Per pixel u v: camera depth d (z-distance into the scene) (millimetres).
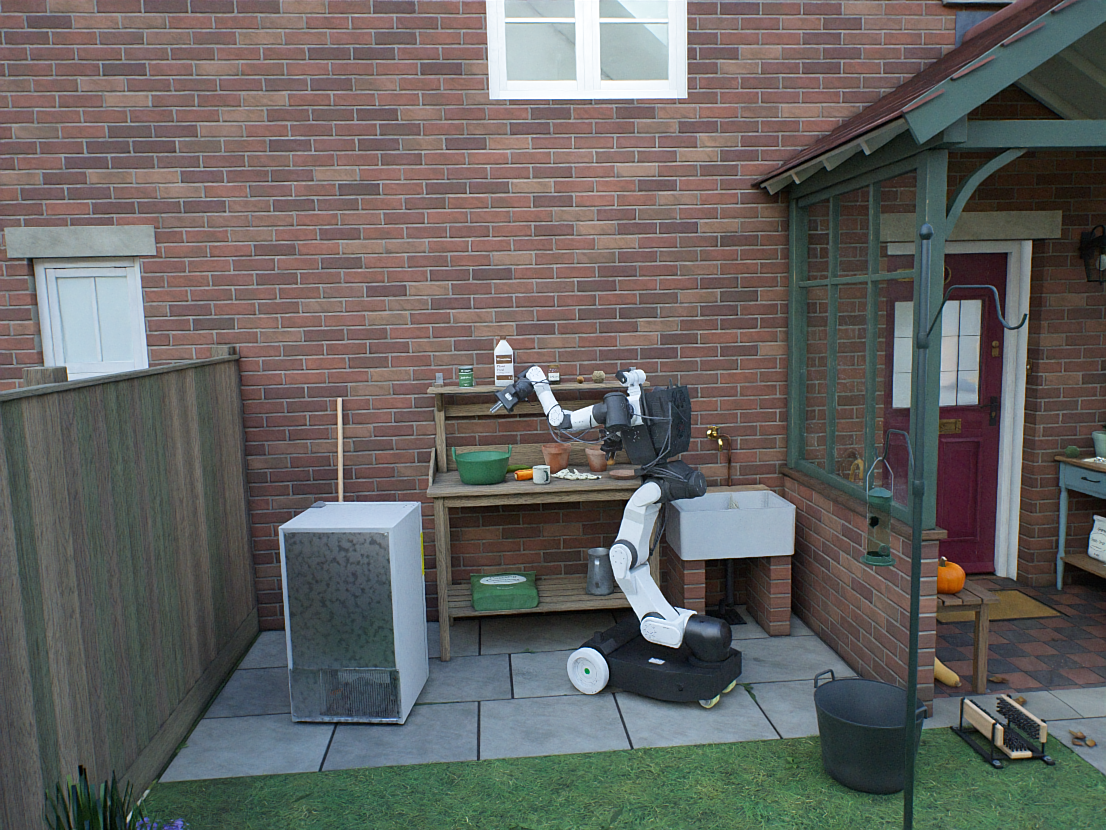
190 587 3526
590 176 4354
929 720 3339
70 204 4152
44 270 4239
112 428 2846
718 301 4495
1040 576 4865
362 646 3380
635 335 4480
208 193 4201
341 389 4381
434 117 4249
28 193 4128
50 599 2409
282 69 4158
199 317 4273
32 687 2305
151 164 4161
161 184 4177
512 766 3093
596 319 4451
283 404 4365
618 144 4345
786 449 4634
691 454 4590
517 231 4357
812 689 3651
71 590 2526
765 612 4295
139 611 3013
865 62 4402
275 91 4168
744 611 4612
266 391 4349
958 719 3342
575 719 3437
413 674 3578
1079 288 4663
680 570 4236
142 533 3067
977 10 4418
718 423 4581
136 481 3033
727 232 4453
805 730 3299
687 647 3725
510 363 4273
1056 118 4529
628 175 4370
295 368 4347
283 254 4270
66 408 2540
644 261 4434
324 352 4350
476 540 4546
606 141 4338
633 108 4329
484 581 4230
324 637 3390
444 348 4401
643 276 4443
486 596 4052
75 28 4053
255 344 4314
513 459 4459
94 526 2691
